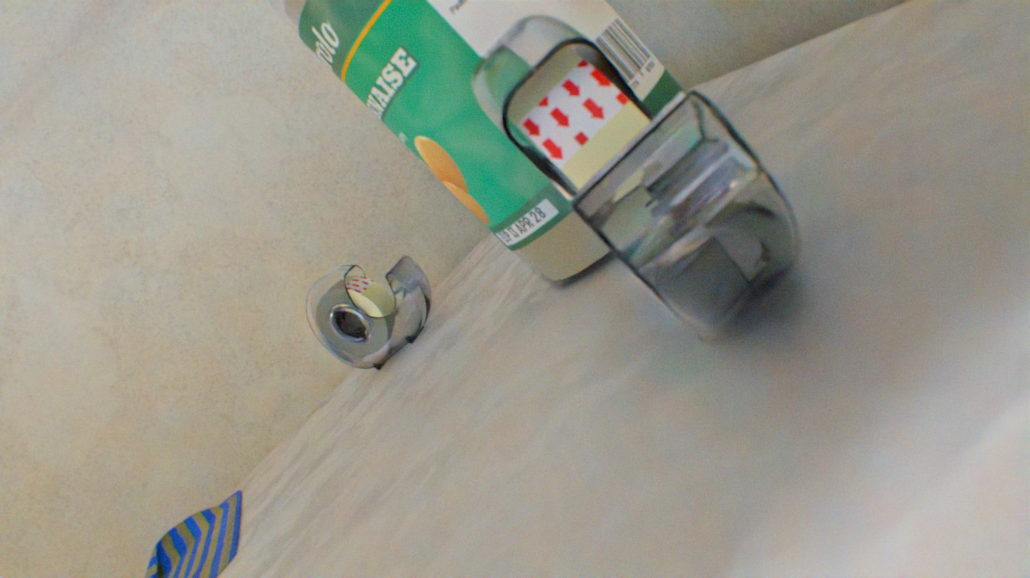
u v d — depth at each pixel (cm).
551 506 13.6
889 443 8.6
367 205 67.9
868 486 8.4
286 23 64.8
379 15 21.2
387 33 21.4
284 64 65.3
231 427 69.1
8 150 63.2
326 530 25.5
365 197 67.8
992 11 15.3
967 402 8.4
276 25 64.7
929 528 8.2
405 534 18.7
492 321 31.3
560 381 18.6
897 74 16.9
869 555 8.2
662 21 57.9
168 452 68.7
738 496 9.6
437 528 17.3
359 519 23.3
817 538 8.4
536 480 15.0
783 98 22.9
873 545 8.2
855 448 8.8
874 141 15.0
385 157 67.5
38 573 68.6
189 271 66.7
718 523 9.5
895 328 9.8
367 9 21.2
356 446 33.3
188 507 69.6
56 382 66.5
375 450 29.5
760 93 25.7
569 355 19.7
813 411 9.8
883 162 13.9
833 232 13.3
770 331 12.3
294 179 66.8
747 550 8.9
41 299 65.3
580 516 12.5
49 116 63.3
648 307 17.8
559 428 16.3
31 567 68.5
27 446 66.9
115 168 64.6
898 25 19.6
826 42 24.0
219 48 64.4
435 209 68.8
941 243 10.4
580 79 13.4
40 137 63.4
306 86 65.8
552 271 25.3
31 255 64.7
